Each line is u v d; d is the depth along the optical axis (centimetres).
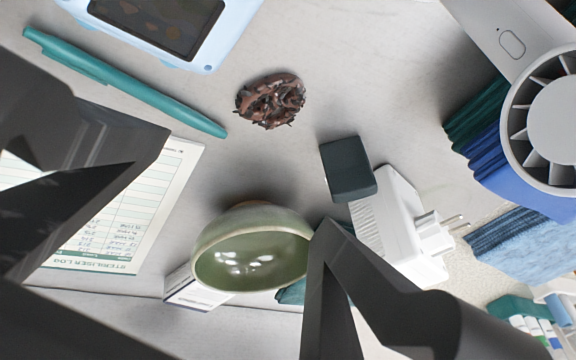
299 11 28.1
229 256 45.1
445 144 40.4
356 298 9.9
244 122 34.5
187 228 44.2
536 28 19.5
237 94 31.9
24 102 5.8
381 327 8.6
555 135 17.4
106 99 30.9
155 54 24.2
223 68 30.4
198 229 44.6
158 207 40.2
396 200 38.5
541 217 56.4
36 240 8.8
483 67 34.1
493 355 6.8
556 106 17.4
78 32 27.0
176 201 40.7
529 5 20.2
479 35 21.8
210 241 37.0
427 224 37.3
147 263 47.9
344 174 35.3
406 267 36.4
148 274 49.7
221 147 36.2
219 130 33.6
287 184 41.3
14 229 8.8
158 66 29.6
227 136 35.4
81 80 29.5
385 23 29.8
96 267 46.1
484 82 35.3
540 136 17.9
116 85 28.8
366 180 34.5
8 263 8.3
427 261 36.3
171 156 35.5
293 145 37.4
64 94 6.6
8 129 5.8
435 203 47.8
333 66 31.7
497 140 32.2
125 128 9.6
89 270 46.2
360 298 9.7
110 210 39.4
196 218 43.1
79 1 20.8
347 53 31.1
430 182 44.7
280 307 62.3
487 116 34.5
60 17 26.1
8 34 26.4
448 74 34.1
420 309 7.8
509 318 81.5
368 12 28.9
